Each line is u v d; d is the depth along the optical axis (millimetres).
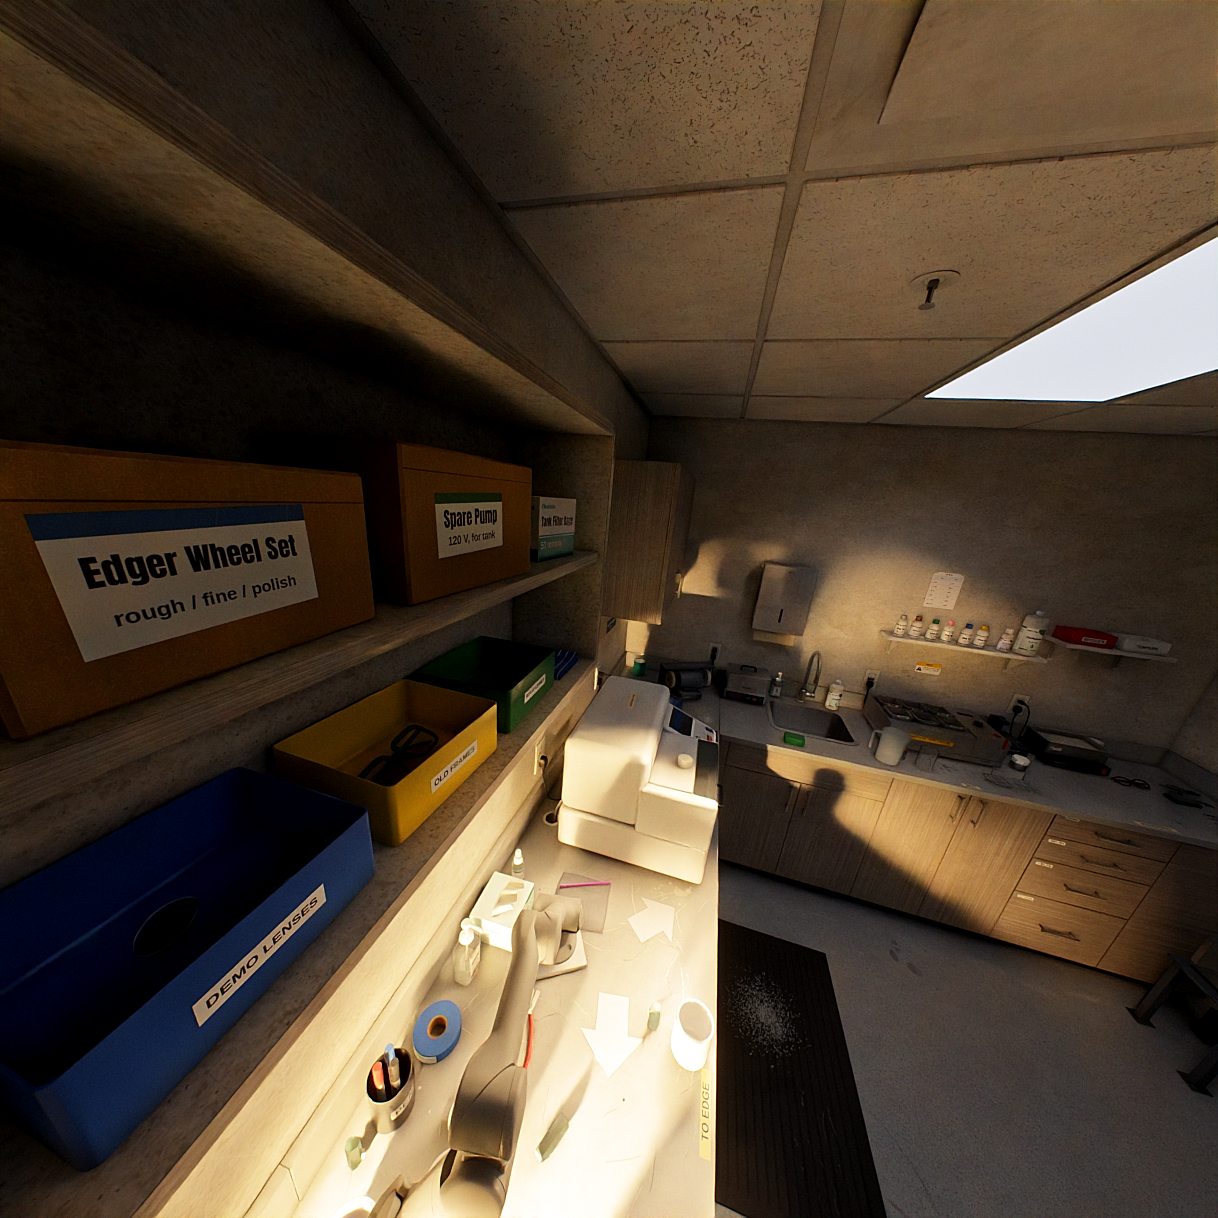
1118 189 549
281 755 444
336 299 291
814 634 2362
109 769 182
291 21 384
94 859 321
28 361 267
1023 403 1484
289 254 236
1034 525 1943
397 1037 805
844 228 669
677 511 1572
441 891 919
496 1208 410
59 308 275
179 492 205
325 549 291
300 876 313
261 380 397
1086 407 1465
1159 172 519
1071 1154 1355
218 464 220
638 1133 719
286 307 313
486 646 840
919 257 725
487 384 495
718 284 871
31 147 169
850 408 1759
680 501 1621
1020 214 607
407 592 387
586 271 866
